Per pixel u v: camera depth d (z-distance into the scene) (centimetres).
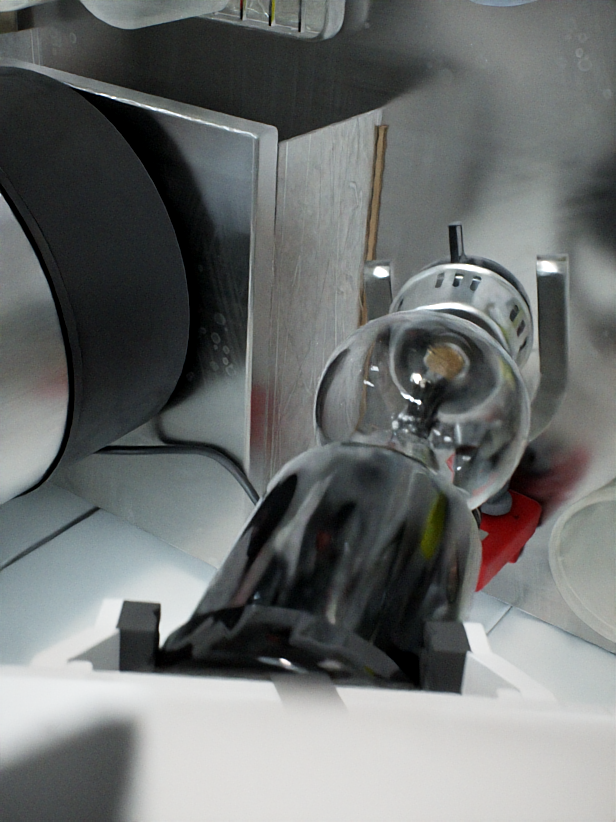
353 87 66.7
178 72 74.4
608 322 62.8
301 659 26.0
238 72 71.4
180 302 61.4
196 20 71.8
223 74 72.2
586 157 59.8
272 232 60.8
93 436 61.2
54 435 57.2
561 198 61.5
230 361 64.3
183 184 61.0
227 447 67.4
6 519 81.9
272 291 62.9
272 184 59.2
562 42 58.2
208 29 71.5
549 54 58.8
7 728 21.1
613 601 70.1
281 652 26.1
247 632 26.8
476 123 62.8
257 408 65.8
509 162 62.6
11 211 53.2
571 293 63.4
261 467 68.6
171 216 62.6
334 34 65.0
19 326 52.6
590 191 60.4
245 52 70.5
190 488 71.1
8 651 69.9
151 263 59.2
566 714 23.0
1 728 21.1
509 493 68.9
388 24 63.7
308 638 26.7
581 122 59.2
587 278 62.5
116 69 77.6
